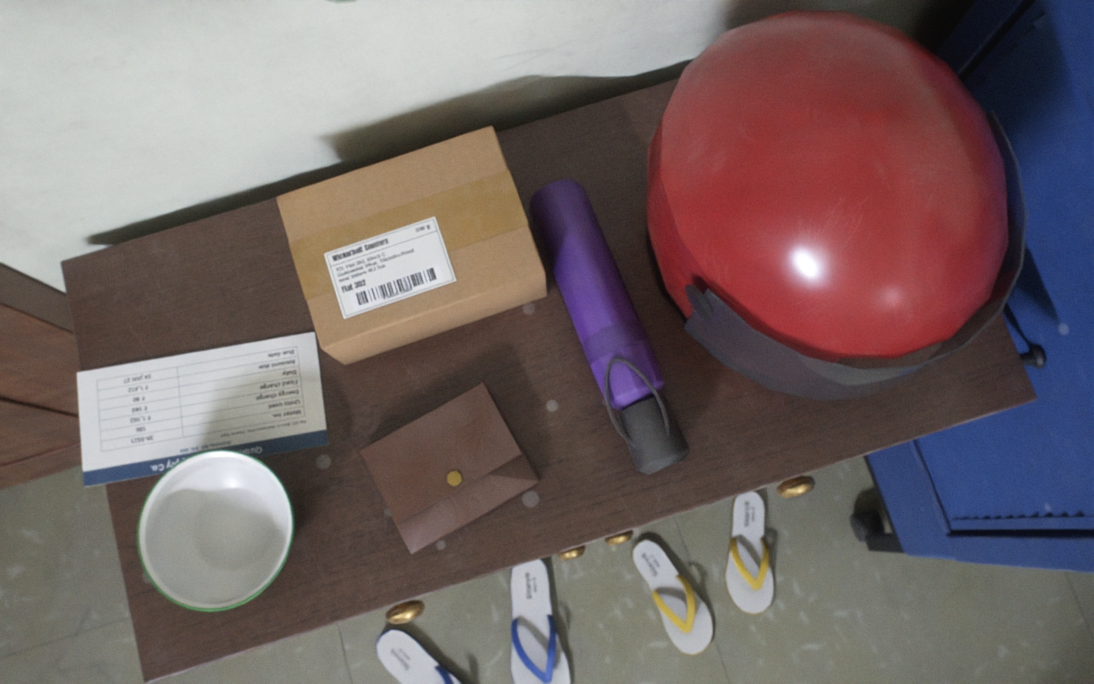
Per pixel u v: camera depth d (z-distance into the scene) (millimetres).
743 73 579
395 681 1538
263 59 628
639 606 1557
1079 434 825
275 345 759
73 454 1521
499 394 750
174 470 702
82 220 768
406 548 725
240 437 743
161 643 712
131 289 774
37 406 1211
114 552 1590
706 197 585
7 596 1577
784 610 1552
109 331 766
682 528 1583
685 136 603
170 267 777
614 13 711
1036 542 941
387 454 721
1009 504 986
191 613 717
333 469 739
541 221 738
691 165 594
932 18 901
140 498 736
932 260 550
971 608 1548
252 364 756
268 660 1548
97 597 1574
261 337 763
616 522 726
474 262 699
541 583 1553
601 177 788
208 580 712
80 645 1558
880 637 1540
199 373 755
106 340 765
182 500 723
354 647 1550
